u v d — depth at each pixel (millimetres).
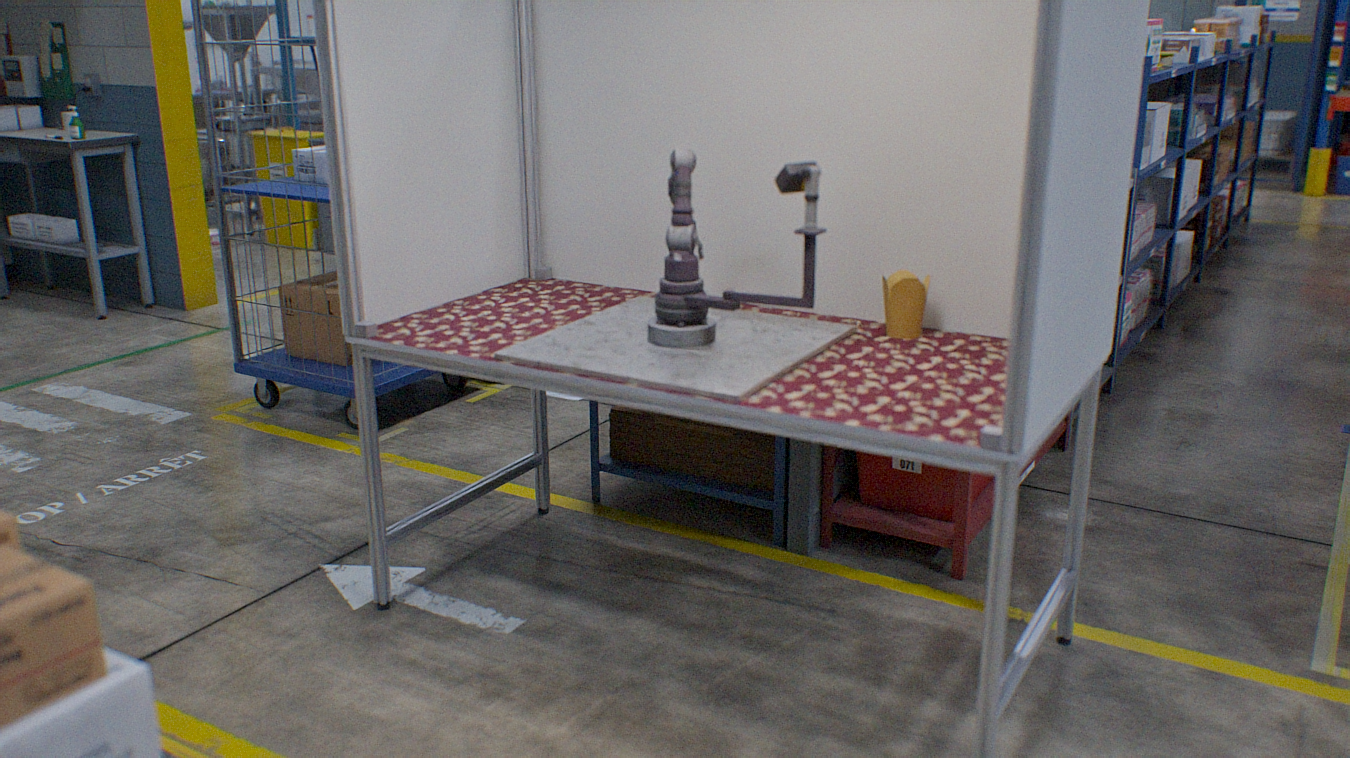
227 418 4863
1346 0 10188
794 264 3282
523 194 3636
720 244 3382
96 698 1860
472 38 3346
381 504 3240
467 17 3315
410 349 2982
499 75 3471
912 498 3614
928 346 2965
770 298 2792
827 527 3669
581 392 2758
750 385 2609
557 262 3689
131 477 4257
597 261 3612
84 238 6278
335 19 2854
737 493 3747
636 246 3527
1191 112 6130
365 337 3054
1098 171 2453
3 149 6435
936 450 2346
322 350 4908
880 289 3173
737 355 2831
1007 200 2942
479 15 3357
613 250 3572
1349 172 10228
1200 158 7060
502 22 3448
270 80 11444
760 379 2650
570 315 3272
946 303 3091
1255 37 7667
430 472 4295
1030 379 2202
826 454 3602
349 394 4615
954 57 2915
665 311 2900
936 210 3039
